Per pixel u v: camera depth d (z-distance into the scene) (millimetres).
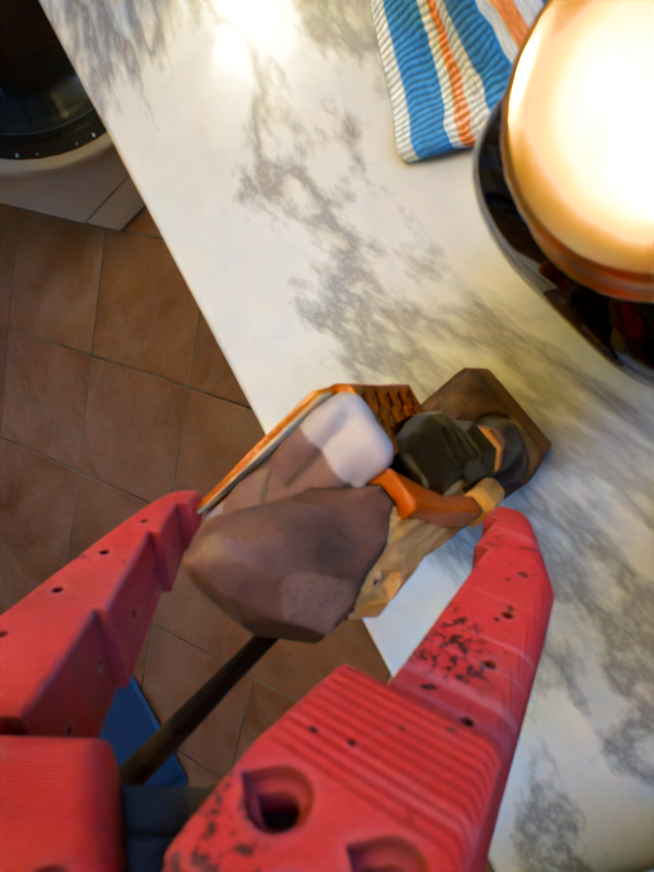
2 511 1705
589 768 198
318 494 101
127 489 1479
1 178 1045
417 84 190
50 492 1605
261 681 1375
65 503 1585
